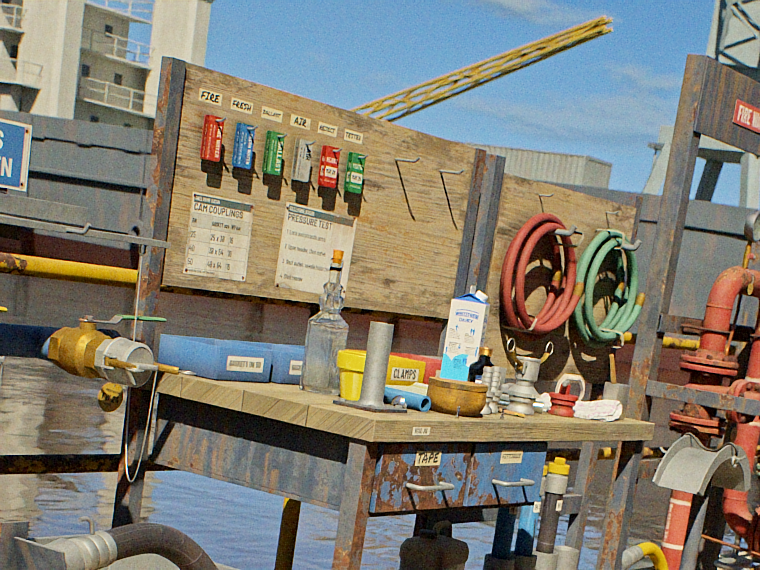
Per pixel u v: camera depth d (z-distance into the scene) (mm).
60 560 2414
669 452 4593
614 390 3953
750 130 5547
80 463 3495
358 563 3092
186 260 3373
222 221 3439
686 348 5999
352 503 3050
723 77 5274
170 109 3227
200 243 3397
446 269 4203
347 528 3061
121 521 3367
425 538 4119
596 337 4858
